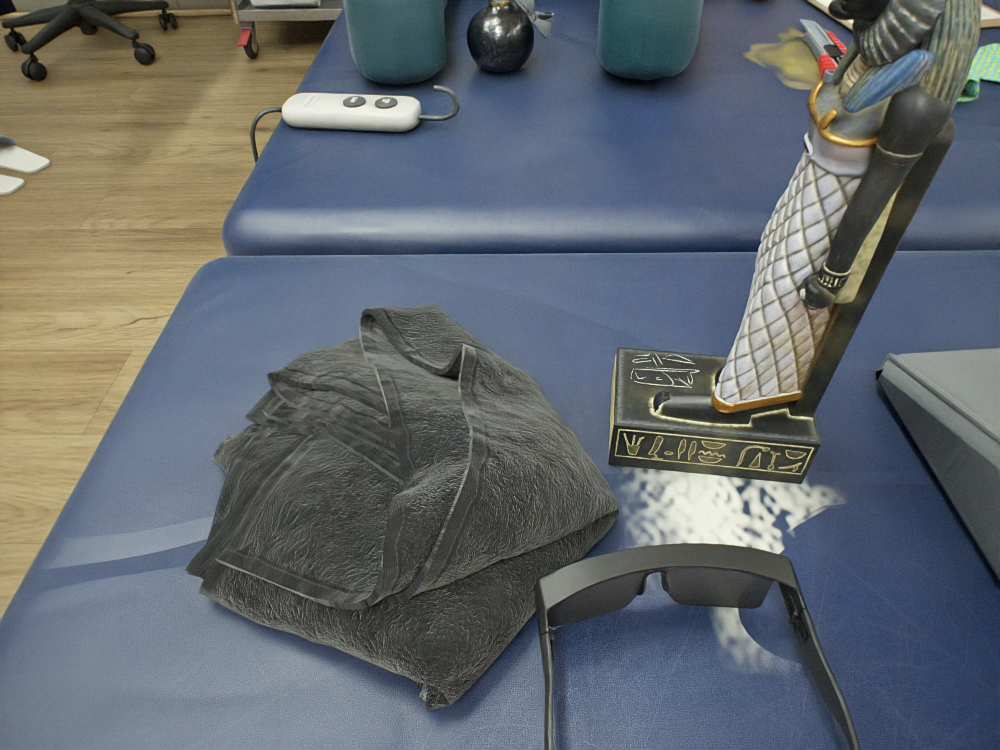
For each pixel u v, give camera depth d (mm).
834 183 280
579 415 434
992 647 323
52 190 1607
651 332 490
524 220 611
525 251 617
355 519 339
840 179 279
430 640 298
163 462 417
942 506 379
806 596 343
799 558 358
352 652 309
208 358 482
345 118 714
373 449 366
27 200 1577
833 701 282
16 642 340
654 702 309
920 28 229
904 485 389
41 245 1444
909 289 519
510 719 306
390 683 319
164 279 1349
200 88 2012
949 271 534
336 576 318
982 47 822
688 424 377
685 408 376
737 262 549
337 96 740
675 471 400
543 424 365
